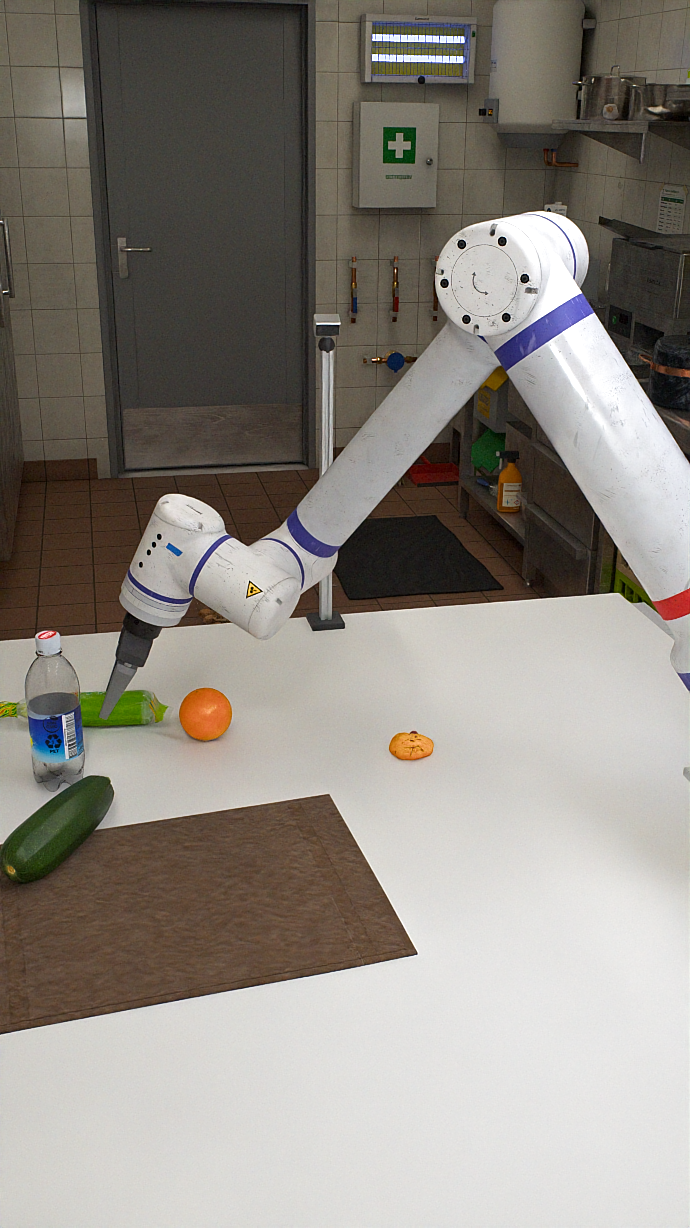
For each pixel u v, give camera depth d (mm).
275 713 1868
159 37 5200
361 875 1467
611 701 1919
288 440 5992
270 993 1274
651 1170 1066
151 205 5448
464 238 1292
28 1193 1036
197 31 5222
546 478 4193
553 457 4057
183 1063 1179
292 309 5755
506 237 1272
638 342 3934
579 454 1339
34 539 4948
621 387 1319
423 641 2129
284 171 5513
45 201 5262
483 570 4644
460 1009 1255
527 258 1271
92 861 1488
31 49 5031
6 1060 1180
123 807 1611
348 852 1512
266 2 5148
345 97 5359
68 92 5121
